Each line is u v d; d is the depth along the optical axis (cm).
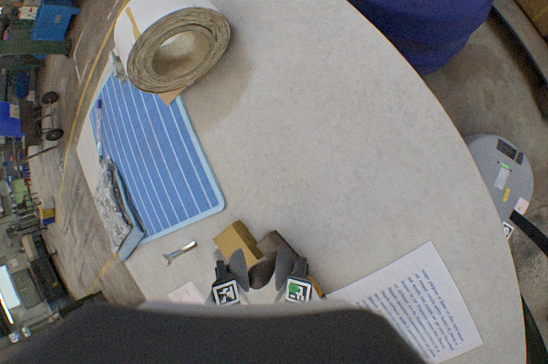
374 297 20.7
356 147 19.3
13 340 219.8
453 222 16.1
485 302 14.8
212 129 26.2
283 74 21.0
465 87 63.5
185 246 29.9
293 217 23.5
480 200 14.6
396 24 36.1
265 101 22.5
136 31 14.8
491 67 55.6
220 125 25.5
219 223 28.5
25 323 429.2
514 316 12.8
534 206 54.2
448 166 15.7
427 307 18.0
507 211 51.4
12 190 603.7
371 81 17.5
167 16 14.8
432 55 47.4
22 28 229.5
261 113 22.9
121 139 35.7
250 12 21.1
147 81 20.3
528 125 51.7
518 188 48.3
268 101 22.3
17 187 609.3
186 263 33.7
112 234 40.8
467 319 15.8
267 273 19.7
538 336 25.9
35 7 205.2
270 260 21.6
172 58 22.7
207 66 23.9
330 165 20.7
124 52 16.1
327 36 18.3
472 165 14.6
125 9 15.3
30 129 209.4
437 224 16.9
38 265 587.0
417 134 16.6
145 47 16.4
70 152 247.3
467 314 15.8
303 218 23.0
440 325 17.4
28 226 600.7
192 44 22.4
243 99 23.6
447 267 16.8
